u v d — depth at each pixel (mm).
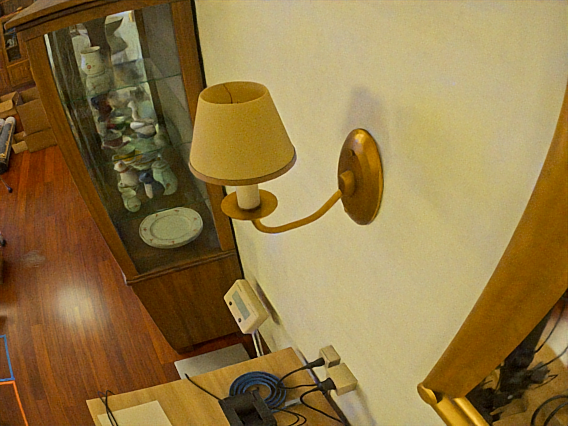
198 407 1143
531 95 251
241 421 769
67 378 1908
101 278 2509
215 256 1621
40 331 2155
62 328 2187
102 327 2208
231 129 369
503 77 268
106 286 2457
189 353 2086
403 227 485
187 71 1065
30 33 787
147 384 1922
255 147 383
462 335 374
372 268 604
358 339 770
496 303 317
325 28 463
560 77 219
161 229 1701
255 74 742
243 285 1495
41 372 1916
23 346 2050
